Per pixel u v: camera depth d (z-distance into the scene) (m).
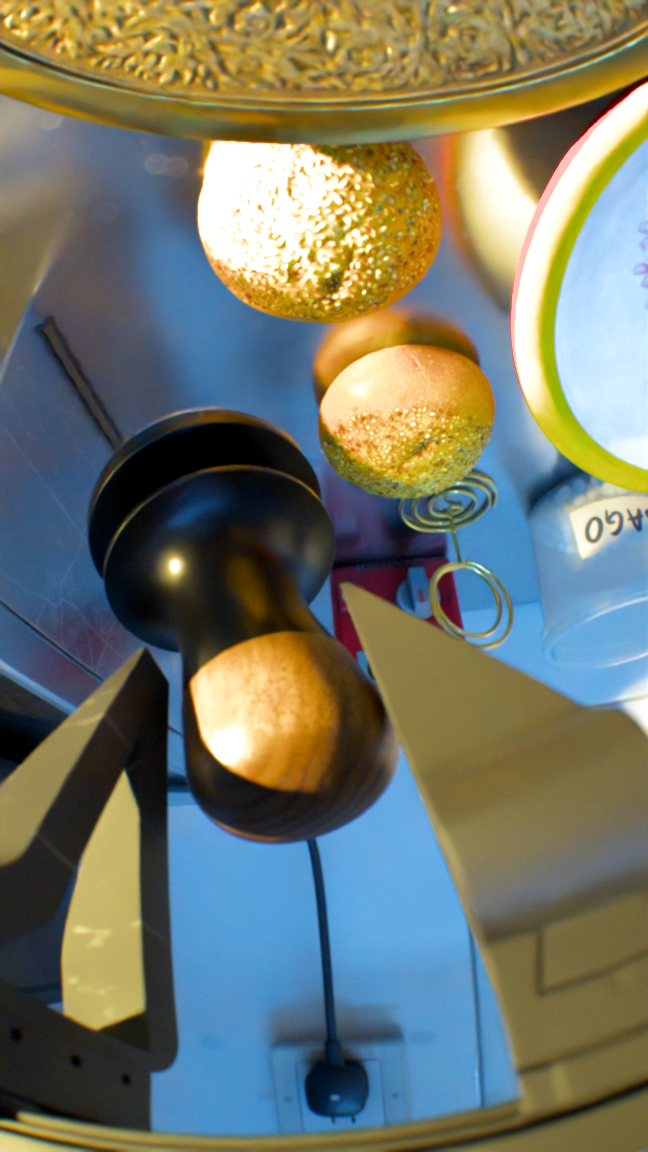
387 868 0.378
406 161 0.137
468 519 0.339
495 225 0.177
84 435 0.229
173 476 0.145
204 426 0.139
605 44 0.082
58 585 0.197
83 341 0.208
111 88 0.090
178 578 0.131
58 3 0.067
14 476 0.175
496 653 0.438
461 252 0.188
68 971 0.082
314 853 0.337
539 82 0.094
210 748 0.097
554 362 0.177
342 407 0.225
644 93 0.091
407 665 0.080
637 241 0.172
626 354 0.210
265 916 0.373
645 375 0.218
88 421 0.234
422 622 0.089
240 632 0.112
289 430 0.266
